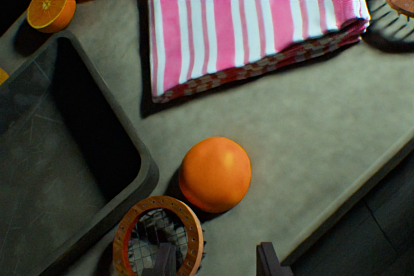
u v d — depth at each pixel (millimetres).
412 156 533
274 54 423
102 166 489
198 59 470
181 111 474
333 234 554
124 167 476
